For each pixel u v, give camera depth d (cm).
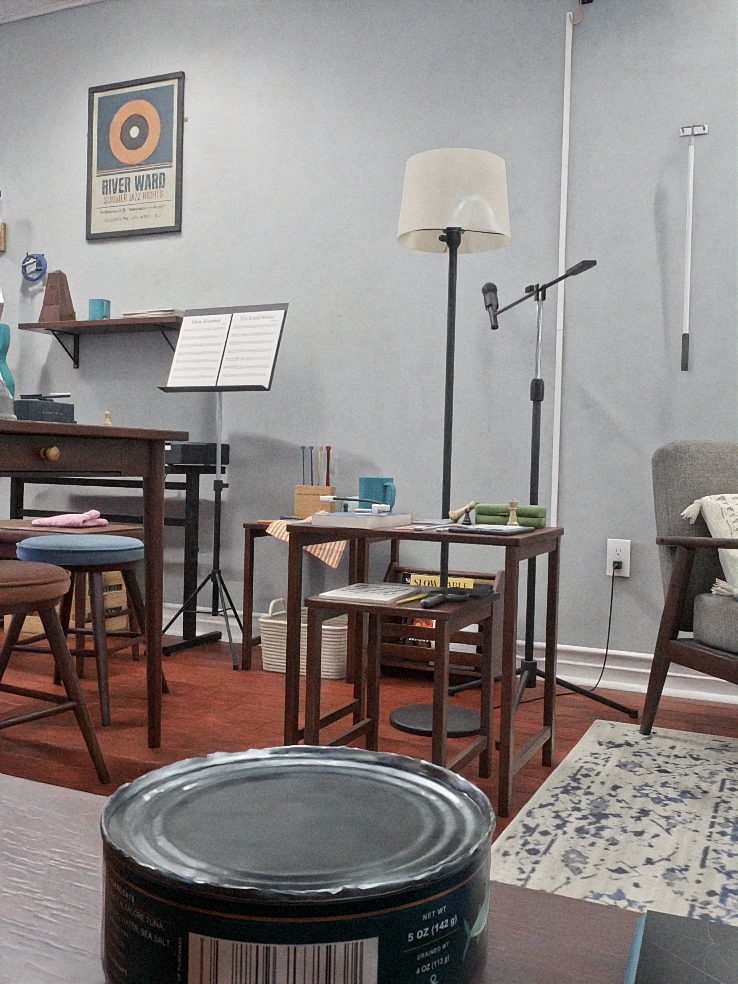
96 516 301.4
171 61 364.4
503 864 160.8
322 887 17.3
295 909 16.6
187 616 334.3
